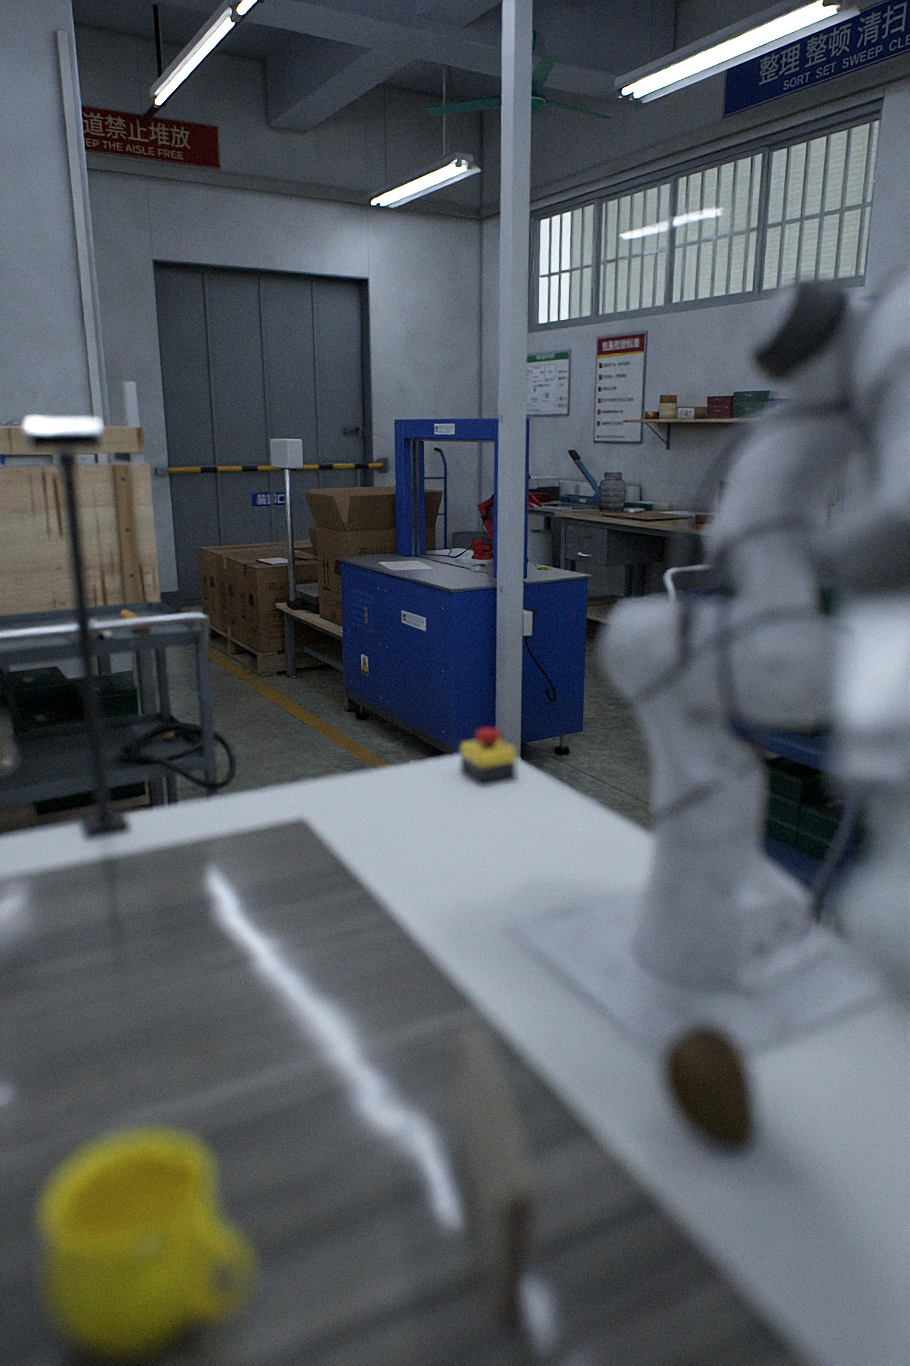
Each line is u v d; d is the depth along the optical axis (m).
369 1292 0.649
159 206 6.303
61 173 4.055
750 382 5.470
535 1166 0.759
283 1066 0.878
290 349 7.109
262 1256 0.677
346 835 1.374
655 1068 0.876
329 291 7.166
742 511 0.959
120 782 2.294
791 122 5.012
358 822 1.419
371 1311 0.635
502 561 3.412
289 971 1.030
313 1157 0.768
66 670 4.511
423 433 4.003
